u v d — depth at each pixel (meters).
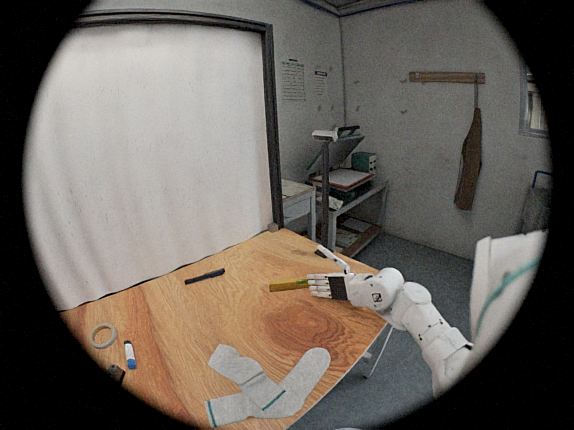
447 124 1.641
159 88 0.663
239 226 1.008
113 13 0.443
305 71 1.916
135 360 0.397
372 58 1.995
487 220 1.502
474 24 1.162
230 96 0.857
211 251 0.928
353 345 0.482
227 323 0.577
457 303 1.239
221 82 0.818
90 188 0.557
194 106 0.764
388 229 2.354
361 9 1.876
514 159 1.236
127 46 0.540
